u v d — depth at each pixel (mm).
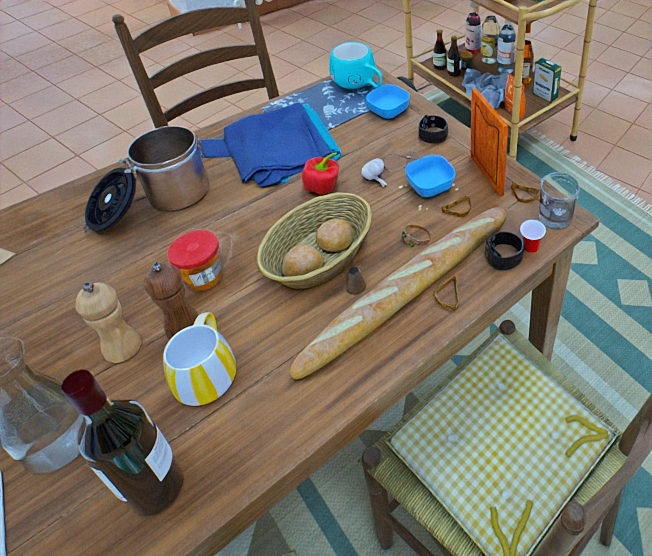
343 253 1212
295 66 3120
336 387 993
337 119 1569
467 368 1315
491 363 1323
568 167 2571
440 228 1284
